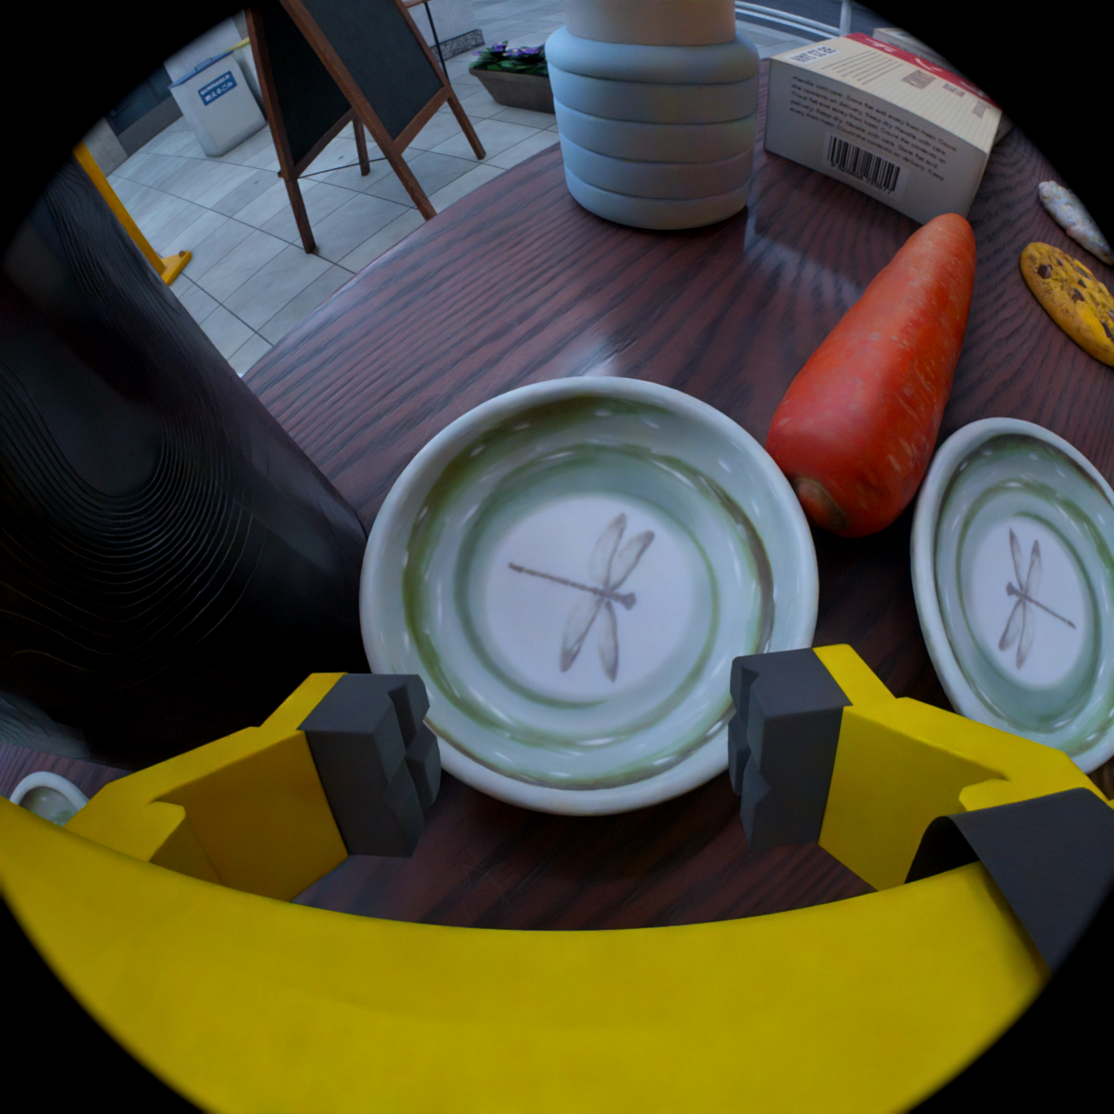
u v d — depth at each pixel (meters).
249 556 0.086
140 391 0.058
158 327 0.062
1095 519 0.110
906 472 0.106
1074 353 0.148
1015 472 0.122
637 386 0.131
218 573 0.079
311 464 0.123
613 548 0.133
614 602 0.129
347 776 0.058
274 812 0.052
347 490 0.159
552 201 0.198
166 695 0.075
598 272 0.178
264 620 0.093
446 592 0.133
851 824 0.050
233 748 0.051
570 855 0.118
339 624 0.118
